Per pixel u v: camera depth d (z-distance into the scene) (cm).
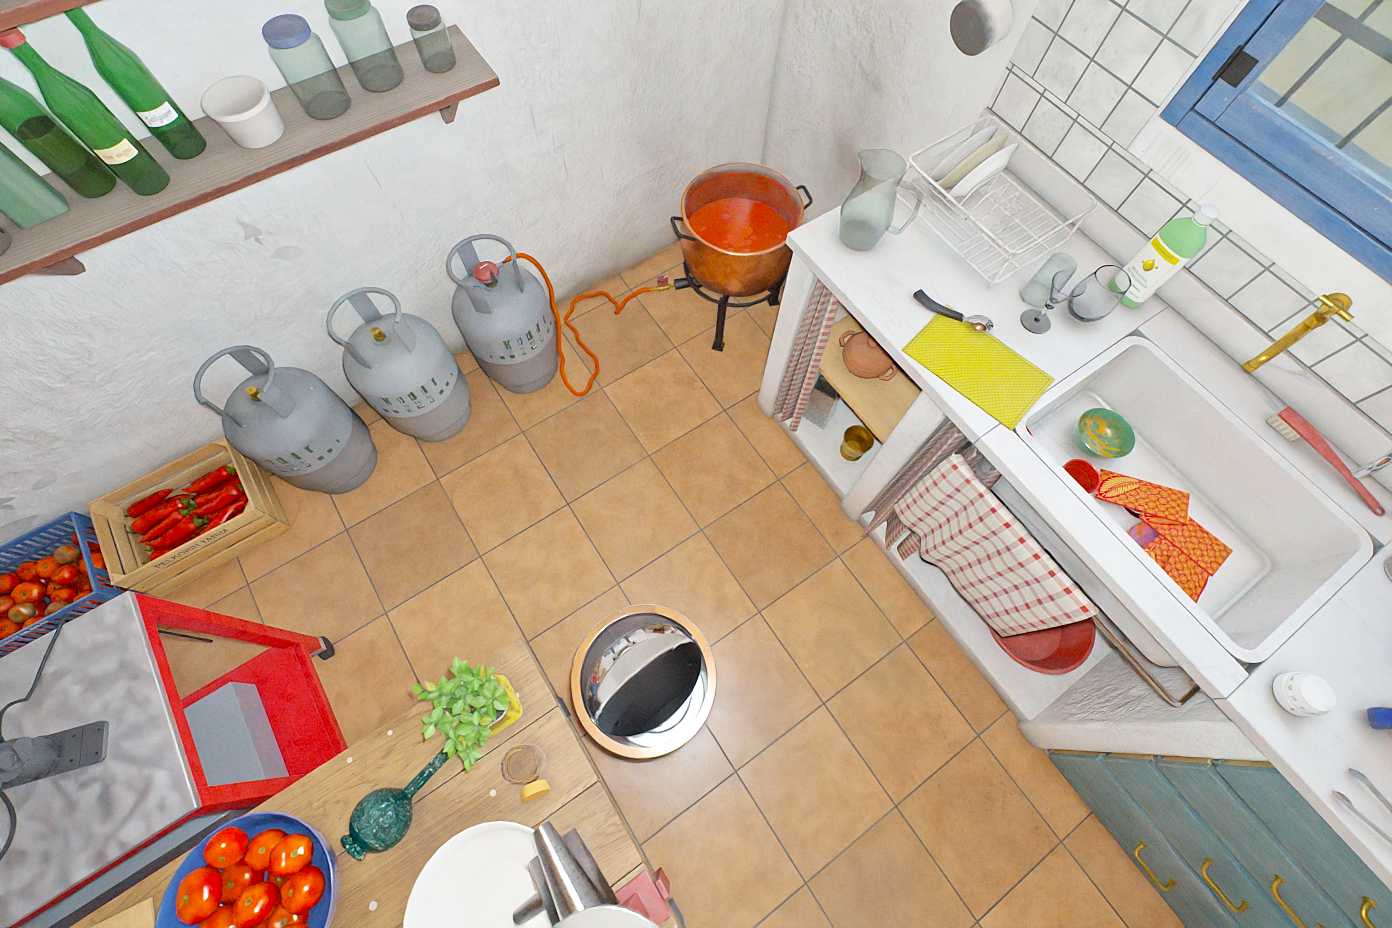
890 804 176.6
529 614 196.0
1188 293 135.4
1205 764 122.9
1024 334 136.3
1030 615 133.3
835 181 217.1
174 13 115.8
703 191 208.7
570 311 241.5
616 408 226.2
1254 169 116.9
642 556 204.2
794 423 206.5
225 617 145.1
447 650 191.1
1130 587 114.0
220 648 190.1
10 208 113.7
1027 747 183.3
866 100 186.5
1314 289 117.8
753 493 213.9
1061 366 133.1
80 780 106.8
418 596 197.6
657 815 174.4
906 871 170.1
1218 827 127.7
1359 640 110.9
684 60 189.3
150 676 113.8
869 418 174.6
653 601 198.4
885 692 188.7
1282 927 126.9
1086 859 172.1
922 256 144.6
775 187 206.6
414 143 161.4
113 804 105.5
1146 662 162.8
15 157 111.5
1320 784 101.4
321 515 207.7
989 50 146.9
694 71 194.7
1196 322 137.1
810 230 147.2
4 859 102.0
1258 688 107.3
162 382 173.7
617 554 204.3
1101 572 116.4
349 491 210.8
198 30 119.7
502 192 189.0
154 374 170.5
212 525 192.8
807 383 183.7
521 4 149.6
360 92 134.3
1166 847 147.5
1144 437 146.9
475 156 174.4
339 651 190.4
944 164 141.0
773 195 211.0
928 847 172.5
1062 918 166.5
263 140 125.9
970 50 142.8
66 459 175.2
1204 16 110.2
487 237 183.5
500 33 152.1
